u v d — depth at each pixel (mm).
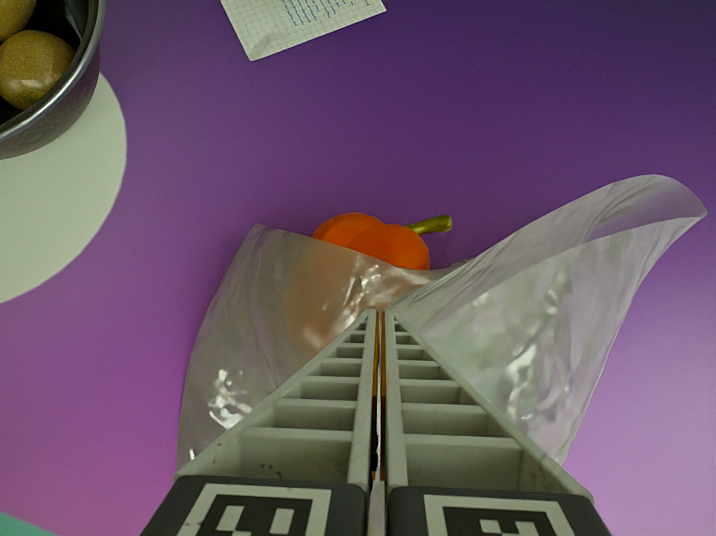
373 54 346
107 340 291
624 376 298
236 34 345
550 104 342
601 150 335
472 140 333
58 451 275
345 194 319
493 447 80
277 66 340
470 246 314
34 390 282
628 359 301
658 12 365
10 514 266
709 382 300
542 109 341
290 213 315
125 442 277
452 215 319
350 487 69
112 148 320
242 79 336
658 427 292
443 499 66
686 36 361
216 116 329
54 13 322
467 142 332
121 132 323
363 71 342
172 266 303
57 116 273
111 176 315
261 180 319
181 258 304
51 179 313
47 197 310
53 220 307
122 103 328
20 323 291
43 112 243
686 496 283
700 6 368
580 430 290
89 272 300
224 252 306
